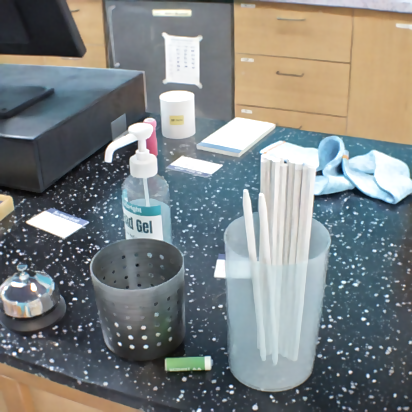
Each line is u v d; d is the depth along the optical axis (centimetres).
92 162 110.3
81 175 105.4
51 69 132.0
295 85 230.9
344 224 88.2
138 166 74.8
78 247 84.2
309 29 218.5
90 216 92.1
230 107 246.3
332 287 74.4
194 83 247.3
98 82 120.7
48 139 98.3
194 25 235.3
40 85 120.9
